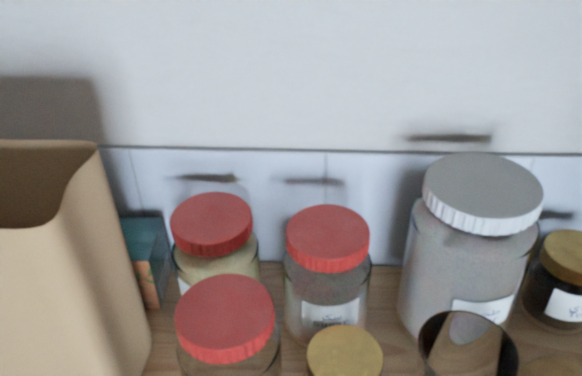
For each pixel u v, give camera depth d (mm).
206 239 482
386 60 484
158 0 462
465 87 496
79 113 537
